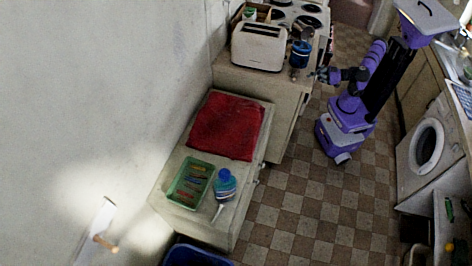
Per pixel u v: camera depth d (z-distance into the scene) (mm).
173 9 697
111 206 640
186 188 927
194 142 1027
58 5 315
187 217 861
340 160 1759
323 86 2416
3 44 239
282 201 1692
